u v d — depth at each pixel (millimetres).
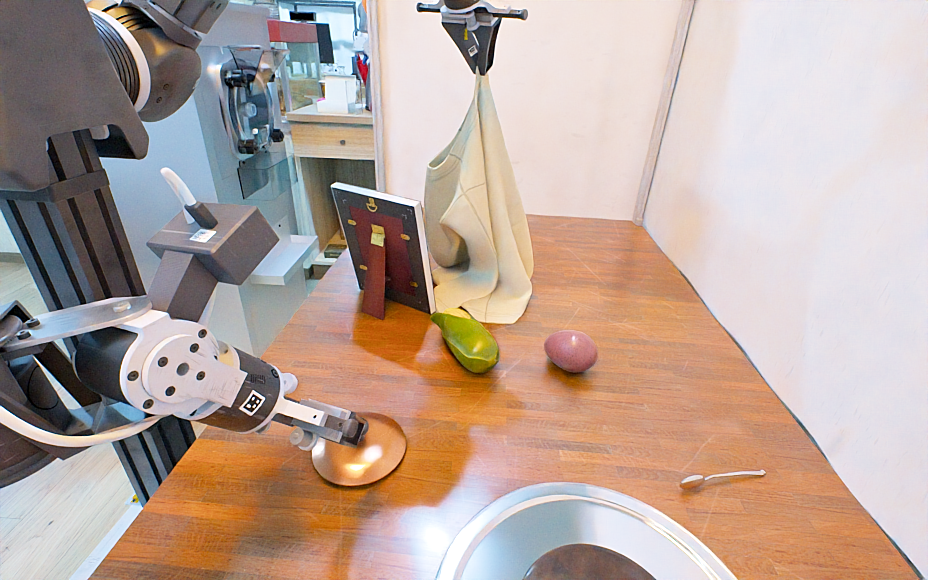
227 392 294
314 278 2549
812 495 477
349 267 915
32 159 356
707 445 532
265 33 1459
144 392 250
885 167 471
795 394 584
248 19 1350
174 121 1143
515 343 702
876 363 467
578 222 1205
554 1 1014
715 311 796
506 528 430
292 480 469
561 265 961
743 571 404
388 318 752
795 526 444
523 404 582
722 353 698
